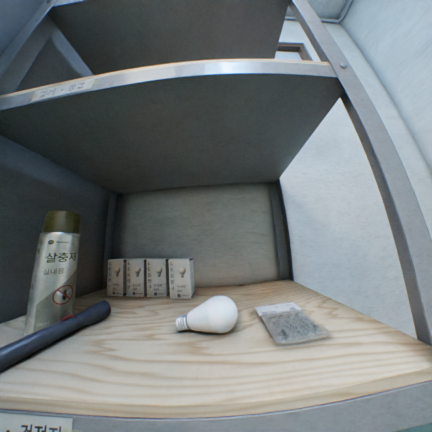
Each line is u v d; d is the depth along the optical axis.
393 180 0.141
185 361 0.147
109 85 0.184
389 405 0.094
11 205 0.257
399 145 0.675
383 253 0.539
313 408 0.096
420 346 0.122
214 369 0.134
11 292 0.245
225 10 0.321
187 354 0.159
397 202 0.134
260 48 0.411
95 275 0.469
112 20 0.315
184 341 0.186
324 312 0.229
